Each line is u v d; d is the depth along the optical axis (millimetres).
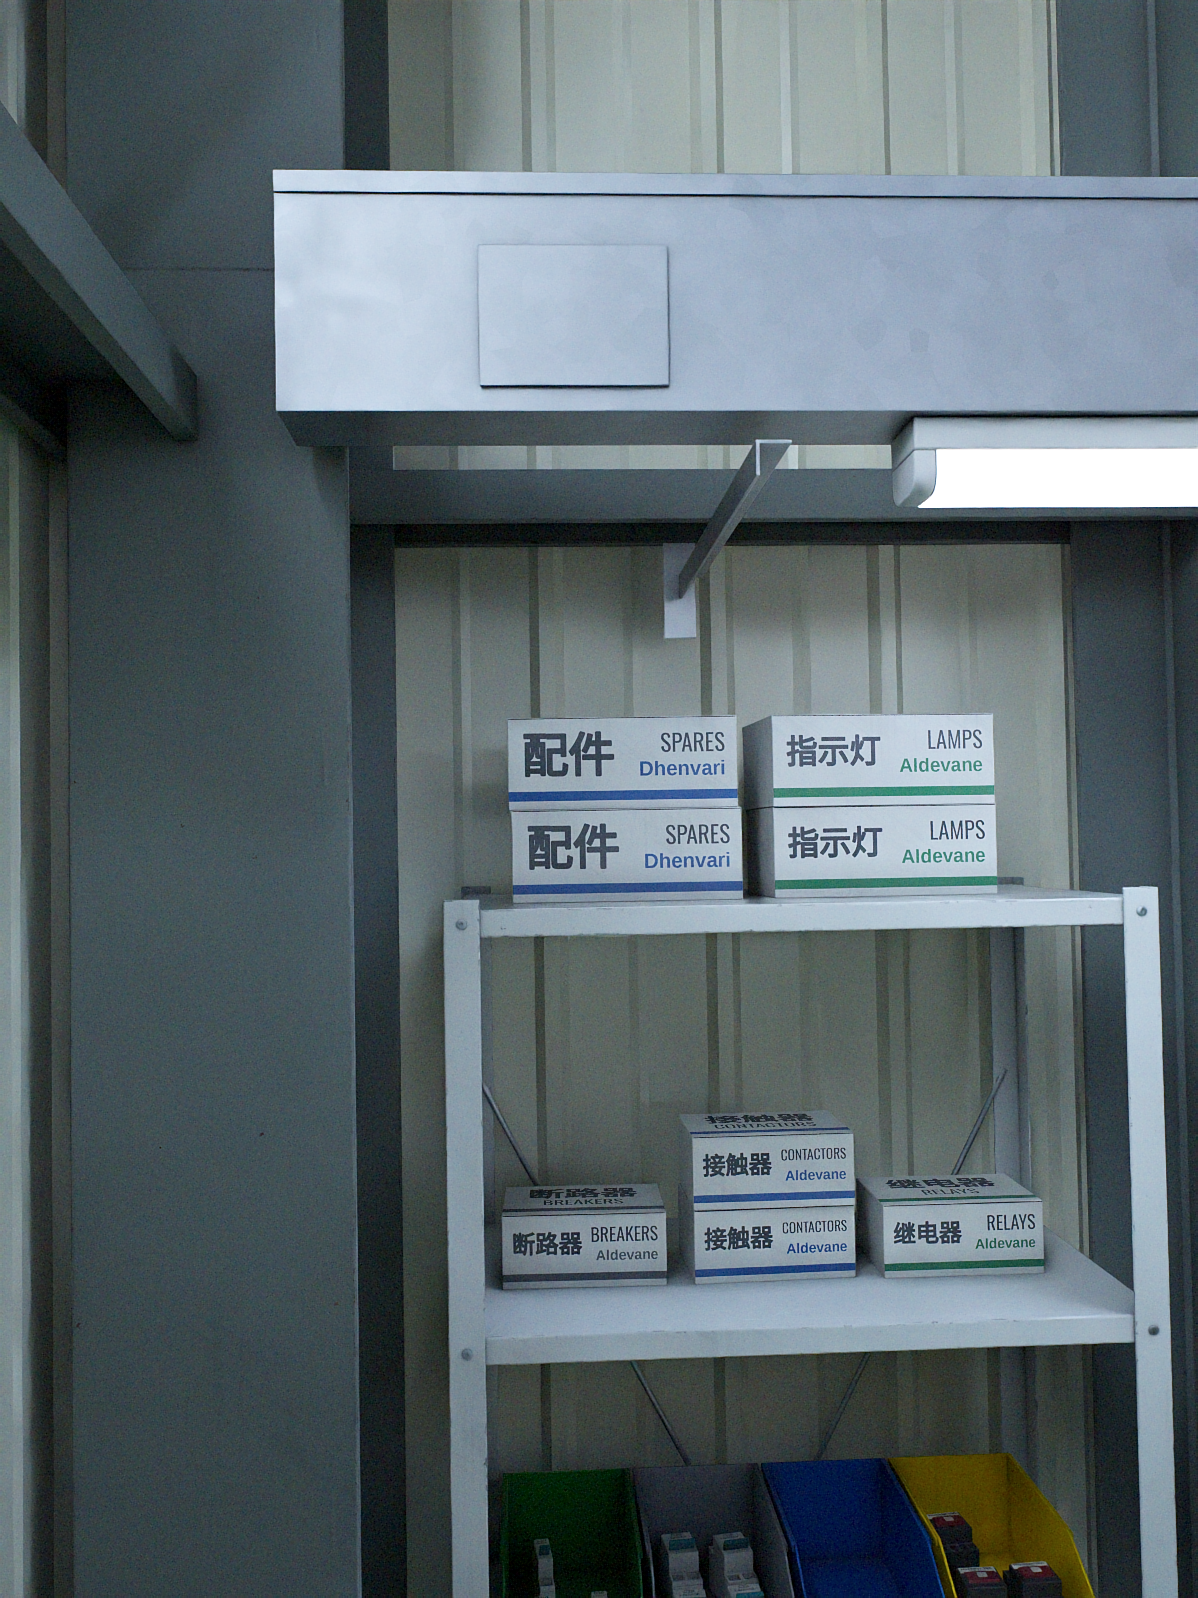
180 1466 1223
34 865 1274
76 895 1234
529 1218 1447
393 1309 1665
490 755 1747
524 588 1755
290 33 1267
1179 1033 1722
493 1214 1699
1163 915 1728
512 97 1774
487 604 1752
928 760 1468
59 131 1346
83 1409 1220
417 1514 1713
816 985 1758
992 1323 1331
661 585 1764
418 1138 1727
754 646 1768
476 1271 1304
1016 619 1786
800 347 1139
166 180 1257
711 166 1768
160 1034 1234
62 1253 1313
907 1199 1483
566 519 1594
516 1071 1736
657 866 1439
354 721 1684
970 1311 1355
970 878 1469
